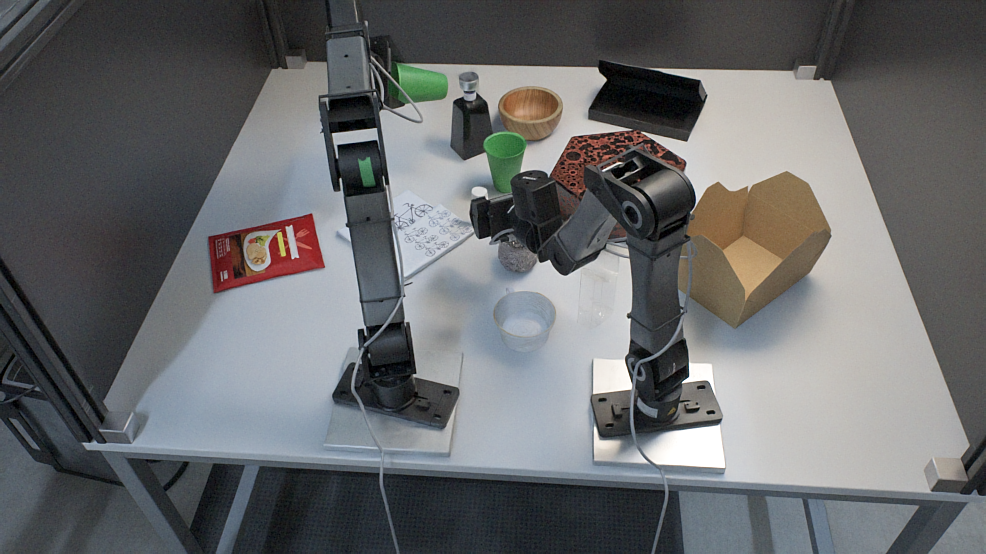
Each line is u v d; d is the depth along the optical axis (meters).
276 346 1.365
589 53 1.926
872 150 1.612
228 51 1.725
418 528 1.987
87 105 1.220
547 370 1.313
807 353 1.322
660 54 1.913
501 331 1.314
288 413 1.268
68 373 1.148
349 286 1.458
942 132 1.319
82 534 2.012
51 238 1.146
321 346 1.362
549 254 1.245
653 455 1.180
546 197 1.231
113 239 1.307
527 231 1.278
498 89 1.895
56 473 2.136
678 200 0.981
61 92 1.156
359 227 1.127
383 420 1.236
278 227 1.559
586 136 1.610
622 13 1.847
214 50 1.655
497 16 1.878
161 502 1.411
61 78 1.155
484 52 1.948
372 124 1.093
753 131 1.752
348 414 1.246
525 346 1.327
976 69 1.218
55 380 1.122
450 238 1.515
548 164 1.691
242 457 1.231
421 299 1.431
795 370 1.299
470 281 1.459
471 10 1.873
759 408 1.250
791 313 1.384
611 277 1.456
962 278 1.235
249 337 1.380
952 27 1.299
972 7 1.238
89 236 1.239
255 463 1.260
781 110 1.804
